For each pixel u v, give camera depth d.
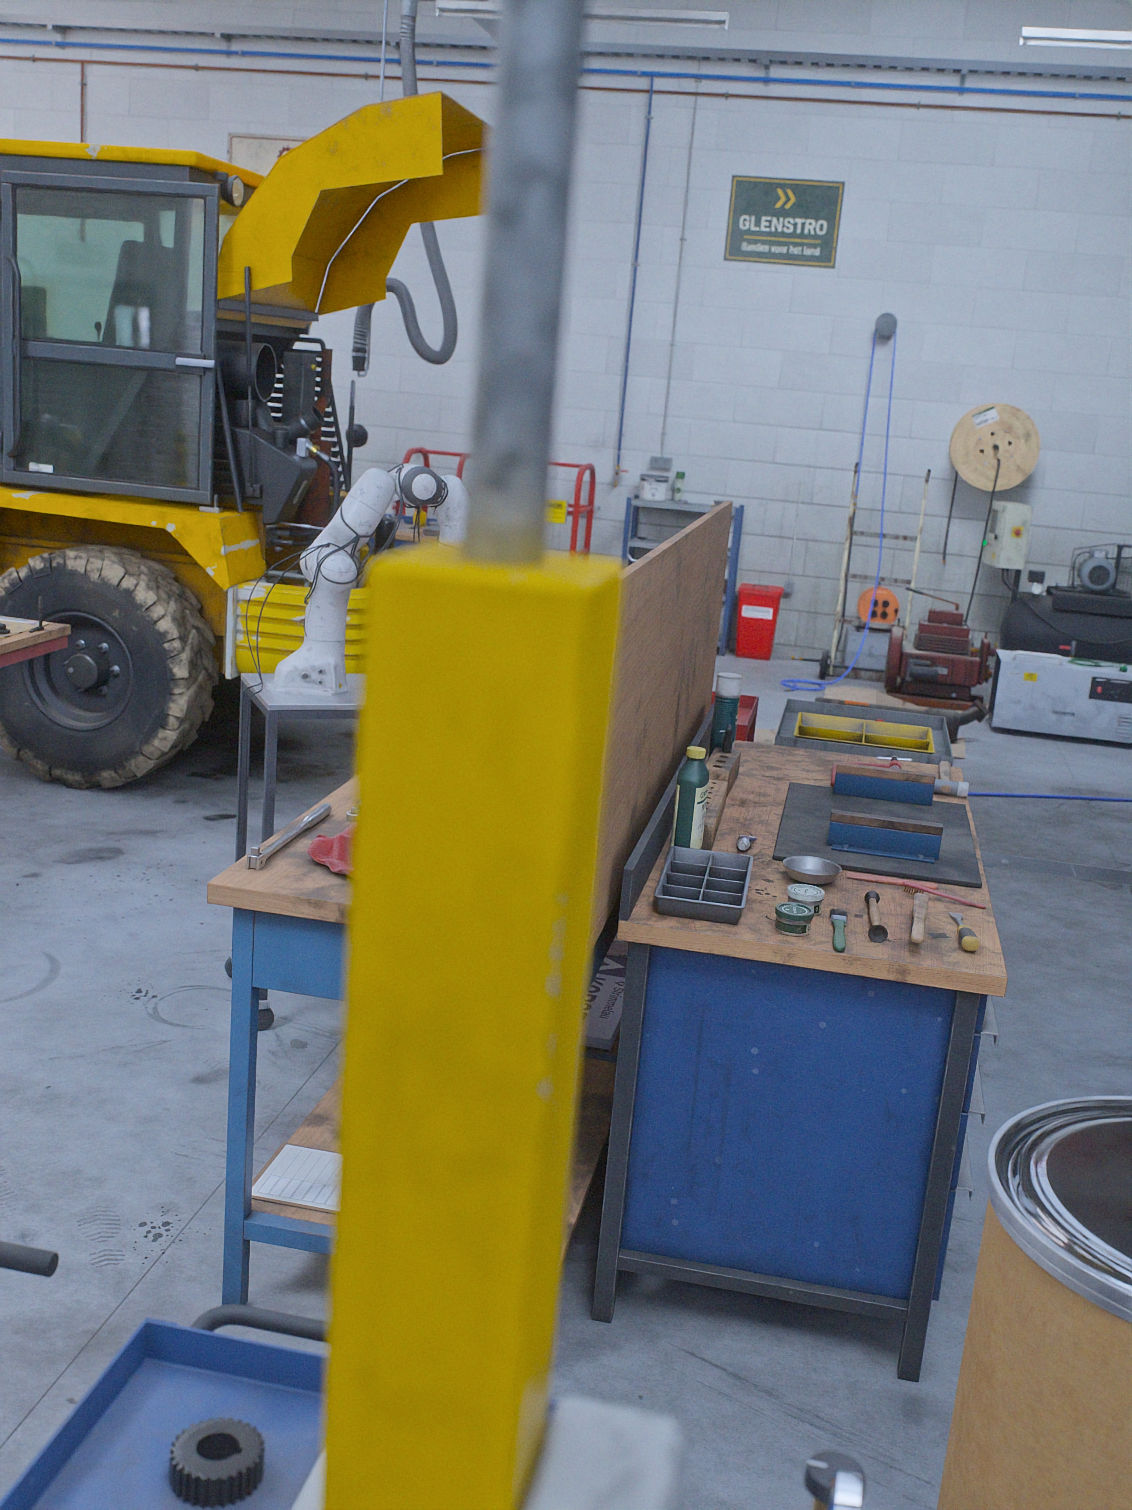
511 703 0.534
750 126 10.139
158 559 6.316
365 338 8.413
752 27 10.001
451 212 6.850
